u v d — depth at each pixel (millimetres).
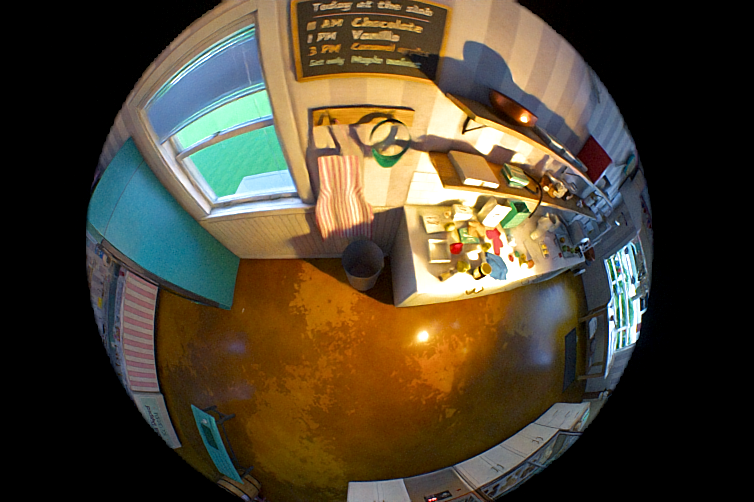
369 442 1046
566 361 1187
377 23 257
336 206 1220
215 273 1396
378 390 1363
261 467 576
